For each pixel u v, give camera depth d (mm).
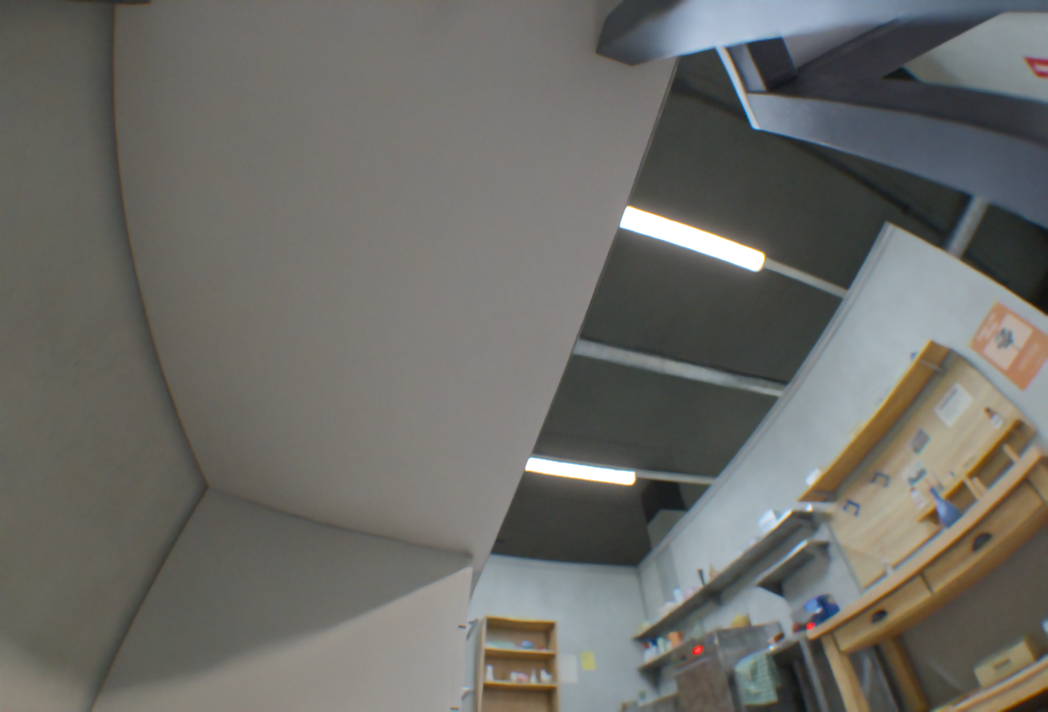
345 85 344
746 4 108
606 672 3318
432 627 646
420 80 346
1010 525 801
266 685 459
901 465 1760
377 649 581
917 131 142
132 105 323
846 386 2347
